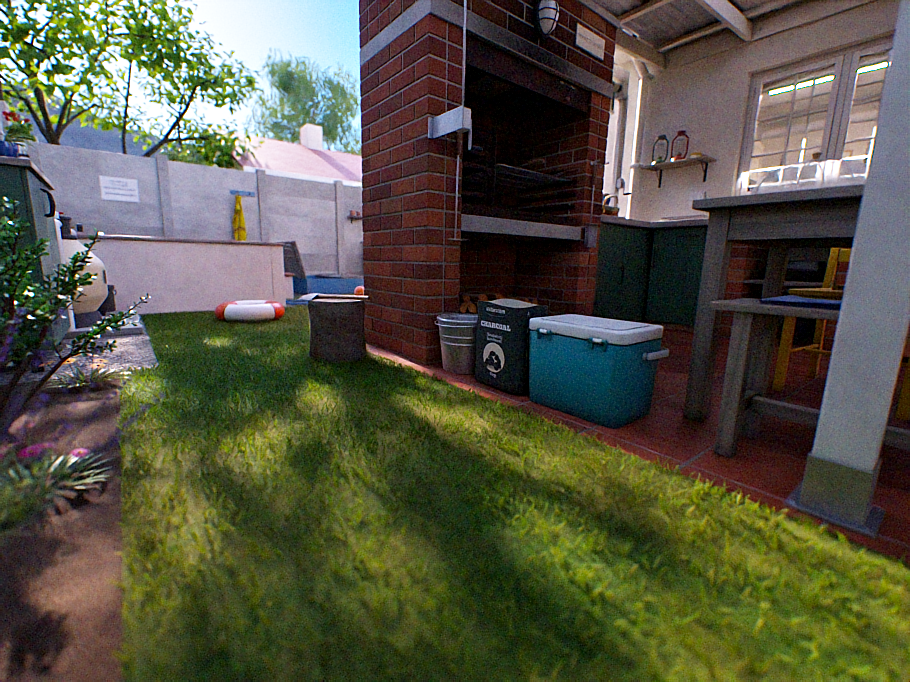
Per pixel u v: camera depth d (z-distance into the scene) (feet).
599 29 8.492
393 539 2.645
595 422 4.613
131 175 18.488
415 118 6.598
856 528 2.808
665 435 4.346
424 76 6.331
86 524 2.728
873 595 2.272
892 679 1.766
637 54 11.537
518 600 2.188
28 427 4.141
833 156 10.038
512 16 7.045
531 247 10.349
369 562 2.440
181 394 5.318
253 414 4.659
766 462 3.791
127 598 2.148
